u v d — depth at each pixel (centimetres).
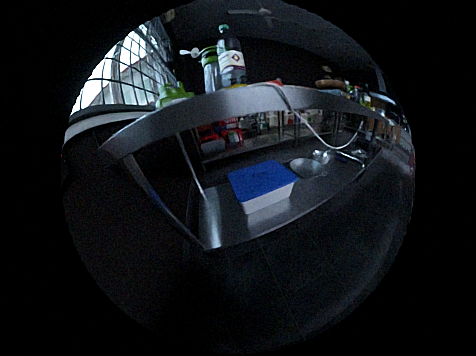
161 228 46.2
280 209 60.5
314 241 53.5
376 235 31.8
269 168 70.2
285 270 44.7
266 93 16.8
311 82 331.0
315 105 20.2
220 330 18.6
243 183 61.8
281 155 163.3
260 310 28.5
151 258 29.9
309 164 86.7
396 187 42.2
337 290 22.3
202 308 30.7
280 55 251.3
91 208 12.3
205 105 15.6
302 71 297.9
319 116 415.4
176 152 100.8
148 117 13.4
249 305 31.9
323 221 62.6
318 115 418.6
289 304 27.7
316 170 79.0
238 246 63.5
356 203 62.0
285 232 65.1
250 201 55.1
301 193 66.9
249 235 50.8
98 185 17.2
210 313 28.3
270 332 15.0
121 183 28.7
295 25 93.3
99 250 9.4
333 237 50.3
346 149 106.6
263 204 61.3
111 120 21.9
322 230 57.5
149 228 37.4
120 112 26.8
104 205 18.1
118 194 25.9
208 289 41.2
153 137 15.4
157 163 61.2
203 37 164.3
